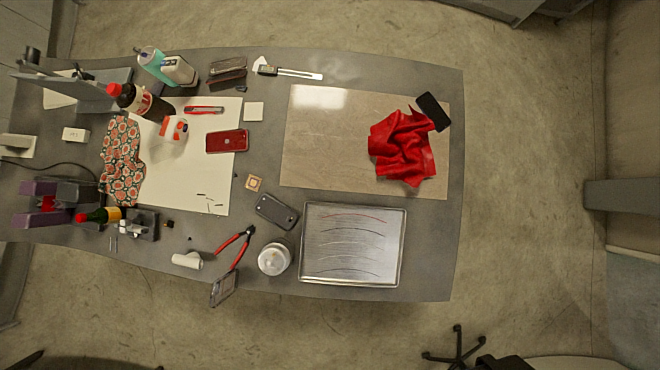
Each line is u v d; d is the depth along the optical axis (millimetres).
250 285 712
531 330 1533
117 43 1627
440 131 732
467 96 1627
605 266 1569
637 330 1543
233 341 1513
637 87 1504
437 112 736
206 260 714
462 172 738
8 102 1327
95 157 726
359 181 730
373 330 1531
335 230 720
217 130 733
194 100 738
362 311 1538
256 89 744
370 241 719
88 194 632
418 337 1530
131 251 710
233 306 1529
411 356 1520
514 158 1608
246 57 745
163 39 1629
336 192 730
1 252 1363
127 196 694
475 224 1578
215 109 728
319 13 1649
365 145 736
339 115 740
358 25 1646
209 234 718
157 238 715
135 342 1493
